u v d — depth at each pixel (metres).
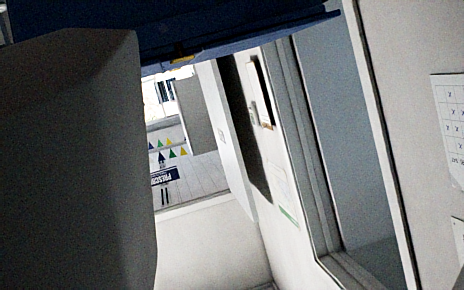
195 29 0.546
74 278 0.077
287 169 2.453
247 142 3.473
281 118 2.270
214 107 3.444
